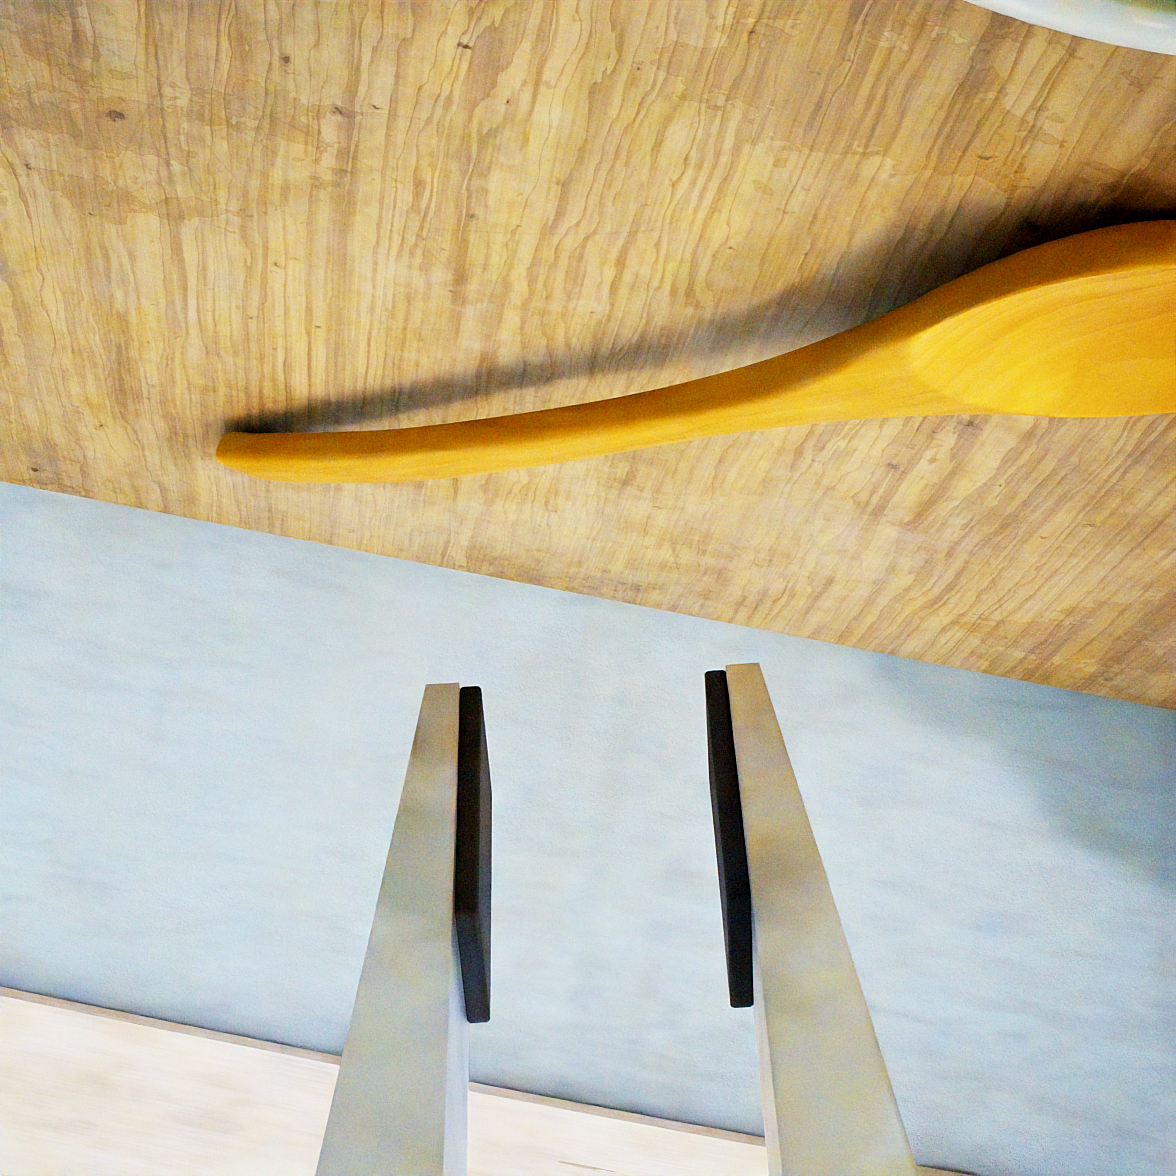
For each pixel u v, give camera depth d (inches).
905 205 13.69
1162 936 21.10
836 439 17.10
